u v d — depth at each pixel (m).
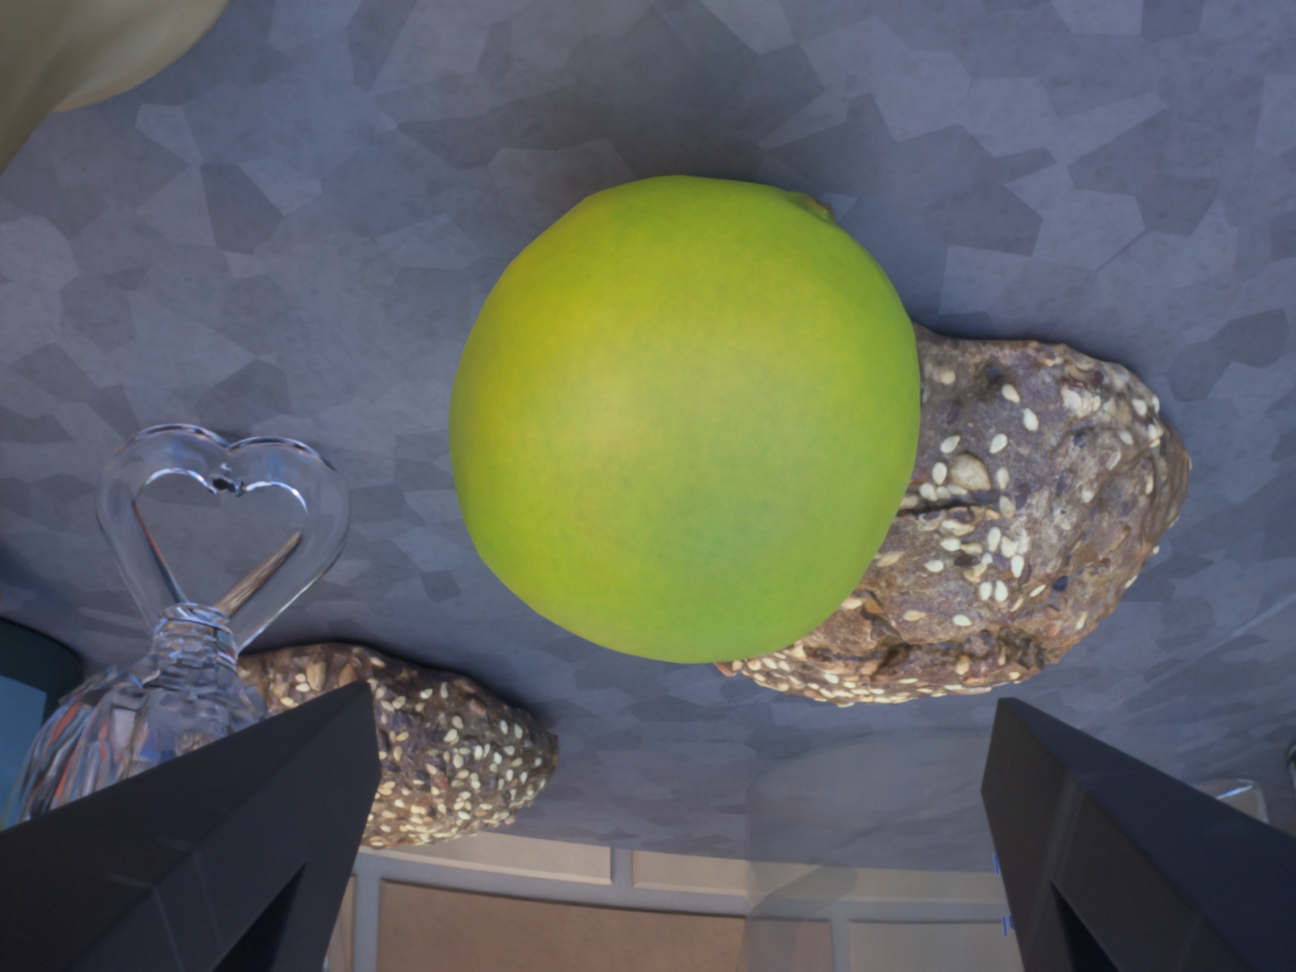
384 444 0.239
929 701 0.363
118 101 0.160
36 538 0.269
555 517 0.151
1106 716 0.387
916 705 0.365
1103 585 0.235
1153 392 0.219
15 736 0.293
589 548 0.151
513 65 0.162
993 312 0.209
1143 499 0.230
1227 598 0.314
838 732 0.382
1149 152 0.176
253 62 0.157
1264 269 0.198
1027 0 0.152
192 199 0.179
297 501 0.256
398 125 0.170
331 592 0.293
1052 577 0.219
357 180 0.179
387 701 0.309
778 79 0.165
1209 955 0.059
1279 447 0.249
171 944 0.064
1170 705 0.384
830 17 0.156
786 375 0.147
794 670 0.247
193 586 0.290
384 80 0.163
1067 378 0.210
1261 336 0.215
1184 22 0.153
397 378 0.221
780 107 0.170
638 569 0.151
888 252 0.196
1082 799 0.081
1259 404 0.234
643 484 0.147
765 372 0.146
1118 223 0.190
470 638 0.315
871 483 0.156
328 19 0.152
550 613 0.163
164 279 0.195
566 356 0.148
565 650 0.322
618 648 0.166
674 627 0.156
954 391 0.209
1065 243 0.194
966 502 0.213
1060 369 0.210
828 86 0.166
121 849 0.066
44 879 0.060
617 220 0.155
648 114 0.171
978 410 0.211
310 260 0.193
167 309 0.201
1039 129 0.173
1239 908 0.061
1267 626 0.333
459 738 0.323
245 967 0.079
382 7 0.152
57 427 0.230
